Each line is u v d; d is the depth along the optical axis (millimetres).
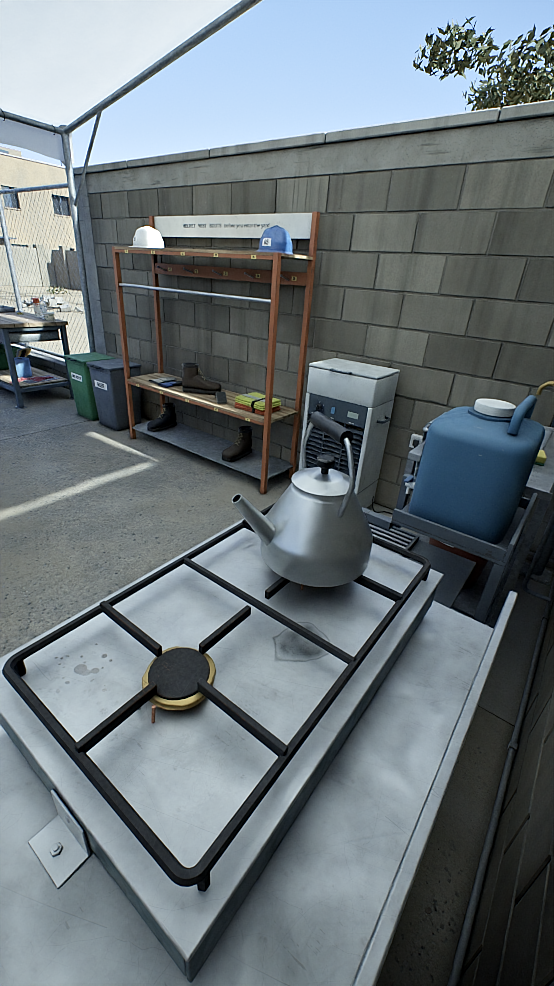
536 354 2180
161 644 570
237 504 602
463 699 626
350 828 470
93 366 3813
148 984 359
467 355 2379
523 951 659
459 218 2190
